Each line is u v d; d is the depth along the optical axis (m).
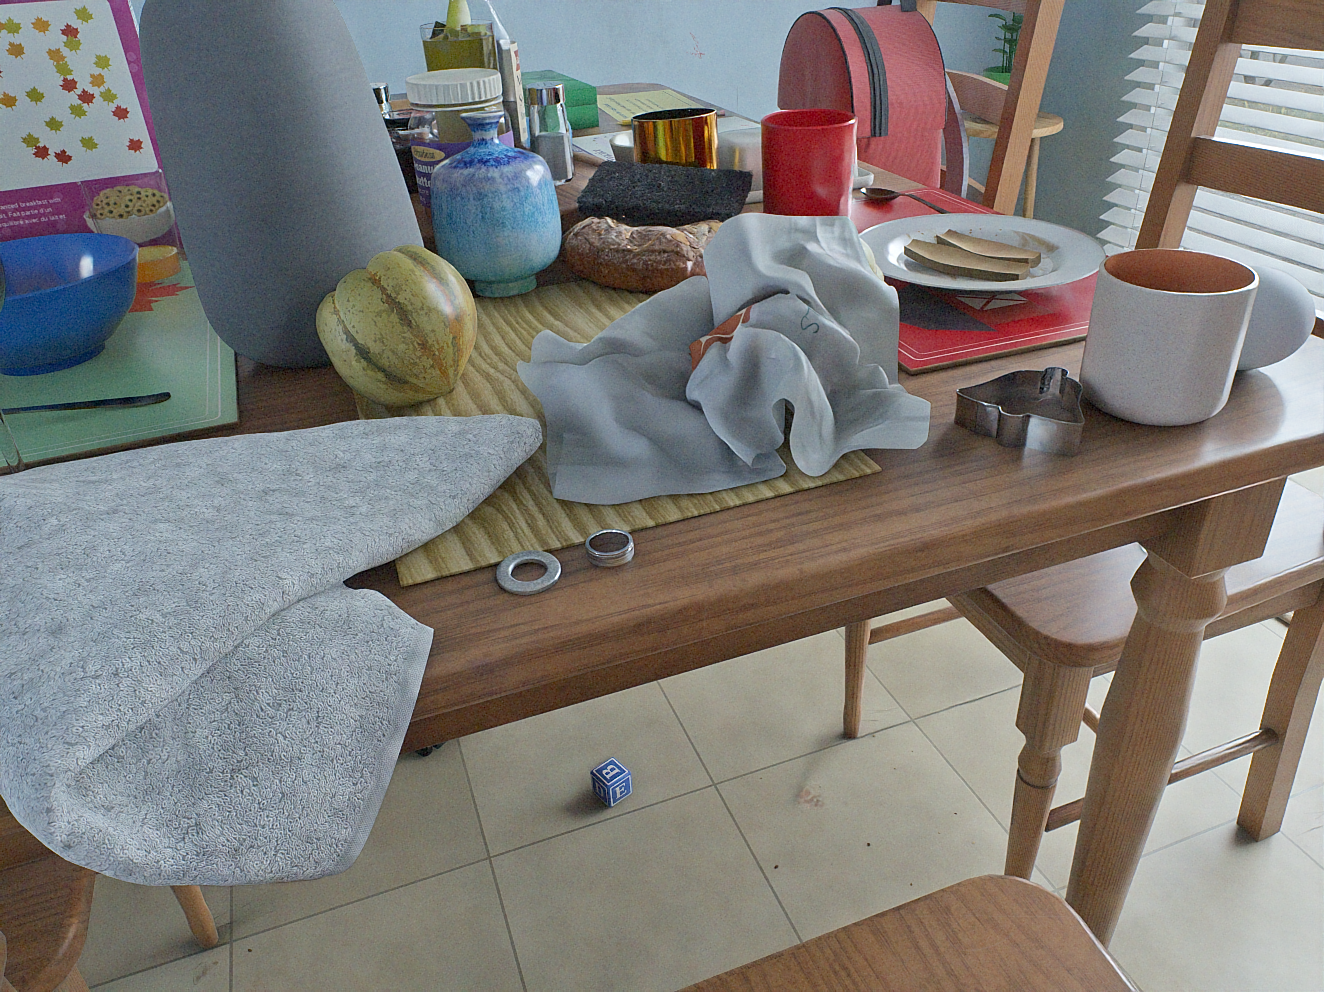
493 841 1.261
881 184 1.041
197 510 0.448
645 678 0.554
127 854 0.339
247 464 0.495
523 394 0.629
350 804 0.390
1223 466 0.527
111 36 0.859
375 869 1.232
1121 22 2.262
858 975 0.604
